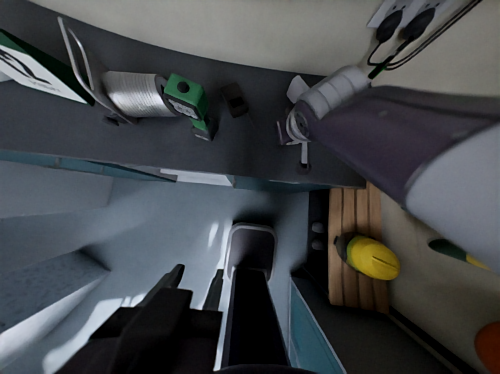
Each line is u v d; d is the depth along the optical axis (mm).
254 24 410
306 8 378
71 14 480
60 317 1128
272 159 487
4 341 876
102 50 482
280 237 1347
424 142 89
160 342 99
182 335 121
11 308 875
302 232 1367
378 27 395
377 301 913
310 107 161
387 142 101
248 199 1362
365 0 370
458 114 87
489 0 398
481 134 79
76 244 1229
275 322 639
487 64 528
